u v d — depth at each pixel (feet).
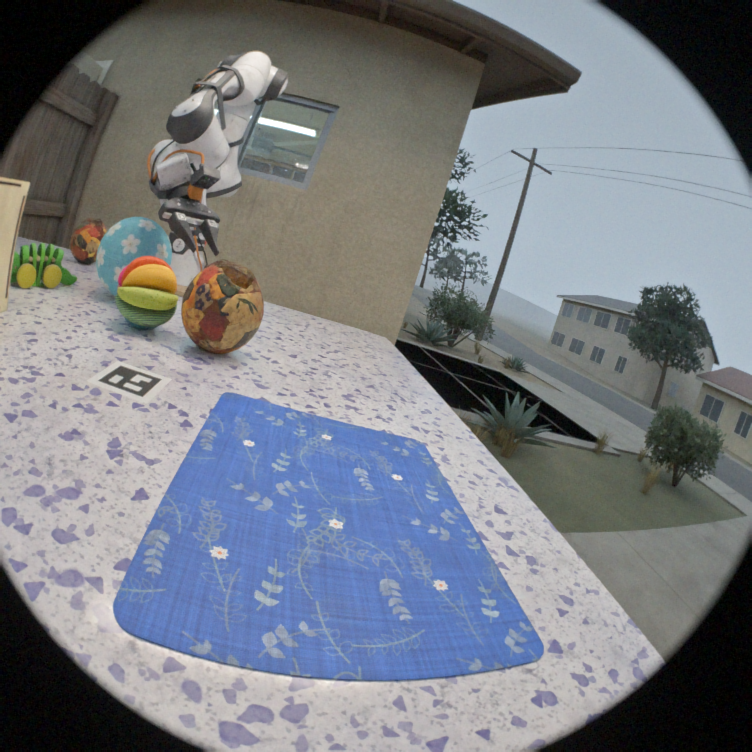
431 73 6.345
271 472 1.023
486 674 0.508
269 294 7.166
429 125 6.686
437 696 0.446
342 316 7.483
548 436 12.735
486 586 0.785
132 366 1.323
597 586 0.838
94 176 5.831
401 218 7.141
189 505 0.751
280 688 0.401
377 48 6.040
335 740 0.325
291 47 5.791
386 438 1.544
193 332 1.702
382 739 0.341
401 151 6.776
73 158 5.227
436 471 1.378
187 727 0.264
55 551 0.431
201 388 1.399
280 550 0.731
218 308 1.648
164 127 5.873
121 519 0.609
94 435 0.818
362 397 1.987
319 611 0.595
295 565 0.701
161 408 1.124
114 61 5.021
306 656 0.479
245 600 0.559
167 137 5.954
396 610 0.651
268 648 0.470
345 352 2.909
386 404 2.004
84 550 0.479
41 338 1.159
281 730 0.320
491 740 0.344
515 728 0.368
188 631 0.437
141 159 5.975
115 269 1.935
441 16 4.664
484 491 1.334
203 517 0.734
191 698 0.319
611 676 0.473
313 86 6.148
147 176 6.110
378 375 2.552
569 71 4.934
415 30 5.976
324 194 6.816
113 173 5.920
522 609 0.712
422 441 1.652
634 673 0.467
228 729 0.291
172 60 5.391
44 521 0.473
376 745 0.327
